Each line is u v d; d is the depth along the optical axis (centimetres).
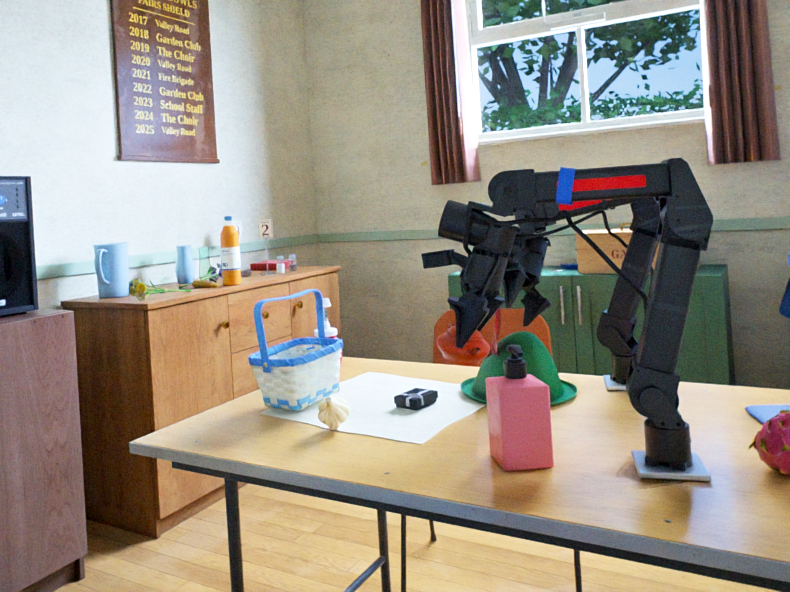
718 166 312.9
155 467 244.1
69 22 281.6
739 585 195.2
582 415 129.0
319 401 148.2
